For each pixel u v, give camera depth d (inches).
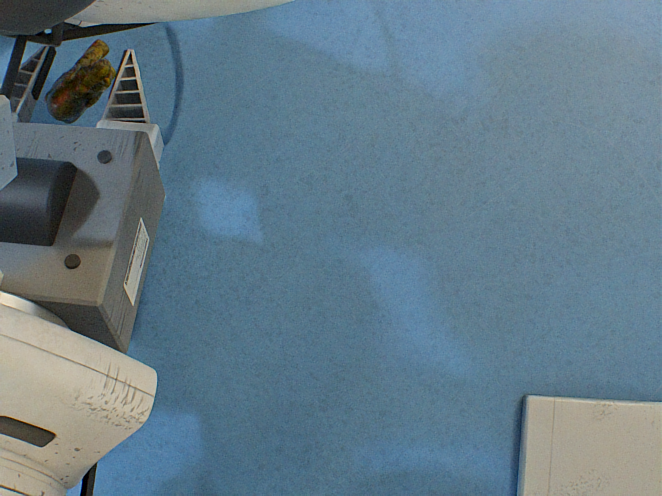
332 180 18.09
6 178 8.57
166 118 18.22
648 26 18.59
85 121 18.20
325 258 17.89
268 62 18.39
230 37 18.45
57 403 9.54
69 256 11.93
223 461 17.37
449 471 17.39
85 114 18.22
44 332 9.35
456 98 18.34
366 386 17.58
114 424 10.08
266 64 18.39
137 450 17.37
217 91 18.30
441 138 18.23
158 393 17.52
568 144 18.24
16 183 11.88
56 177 12.00
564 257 17.95
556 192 18.11
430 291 17.83
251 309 17.75
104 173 12.82
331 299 17.79
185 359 17.61
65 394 9.46
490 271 17.90
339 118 18.26
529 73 18.43
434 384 17.60
